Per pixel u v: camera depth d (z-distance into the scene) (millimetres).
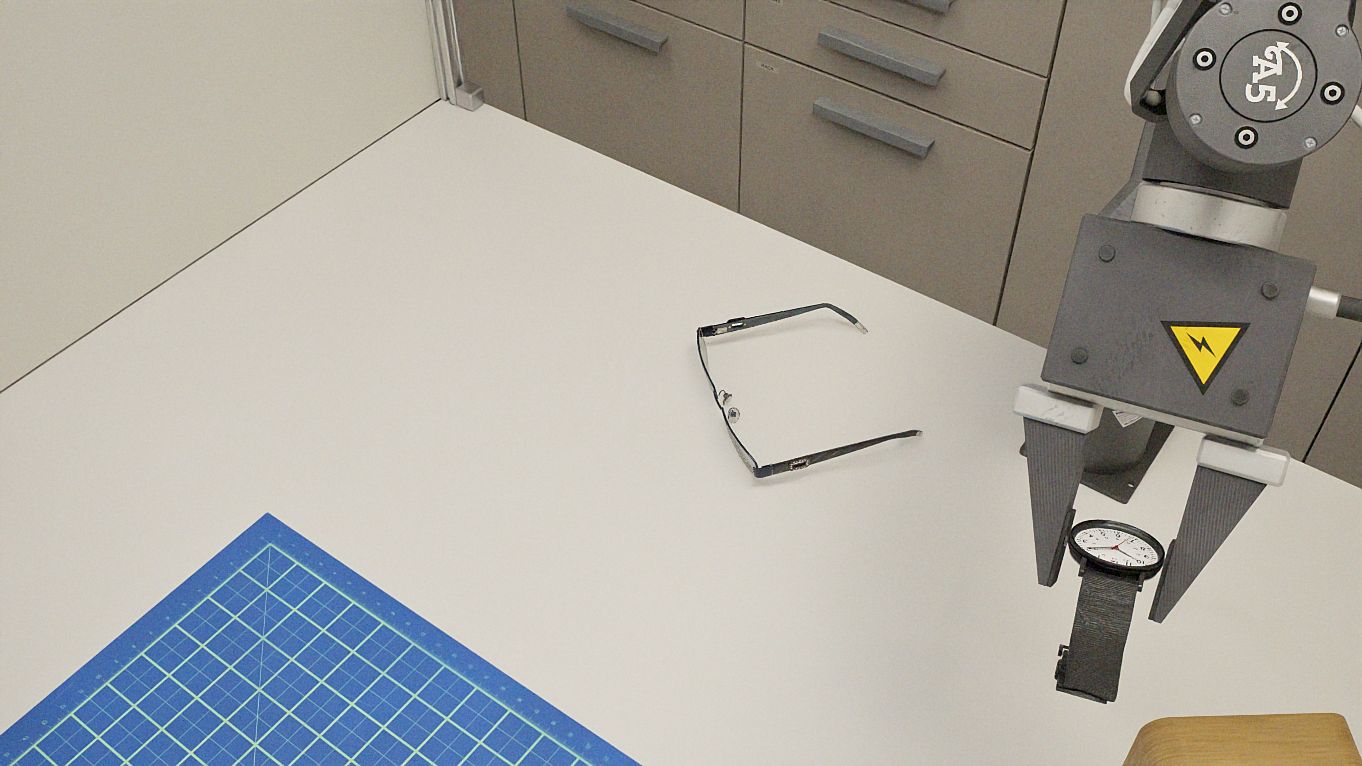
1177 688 754
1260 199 480
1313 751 591
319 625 785
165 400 922
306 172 1089
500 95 2519
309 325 976
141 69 913
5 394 927
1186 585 509
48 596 804
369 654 771
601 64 2292
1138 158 776
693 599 801
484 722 739
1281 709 743
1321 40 416
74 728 736
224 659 769
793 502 854
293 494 861
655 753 728
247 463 880
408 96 1152
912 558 821
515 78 2461
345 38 1061
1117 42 1669
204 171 999
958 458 880
